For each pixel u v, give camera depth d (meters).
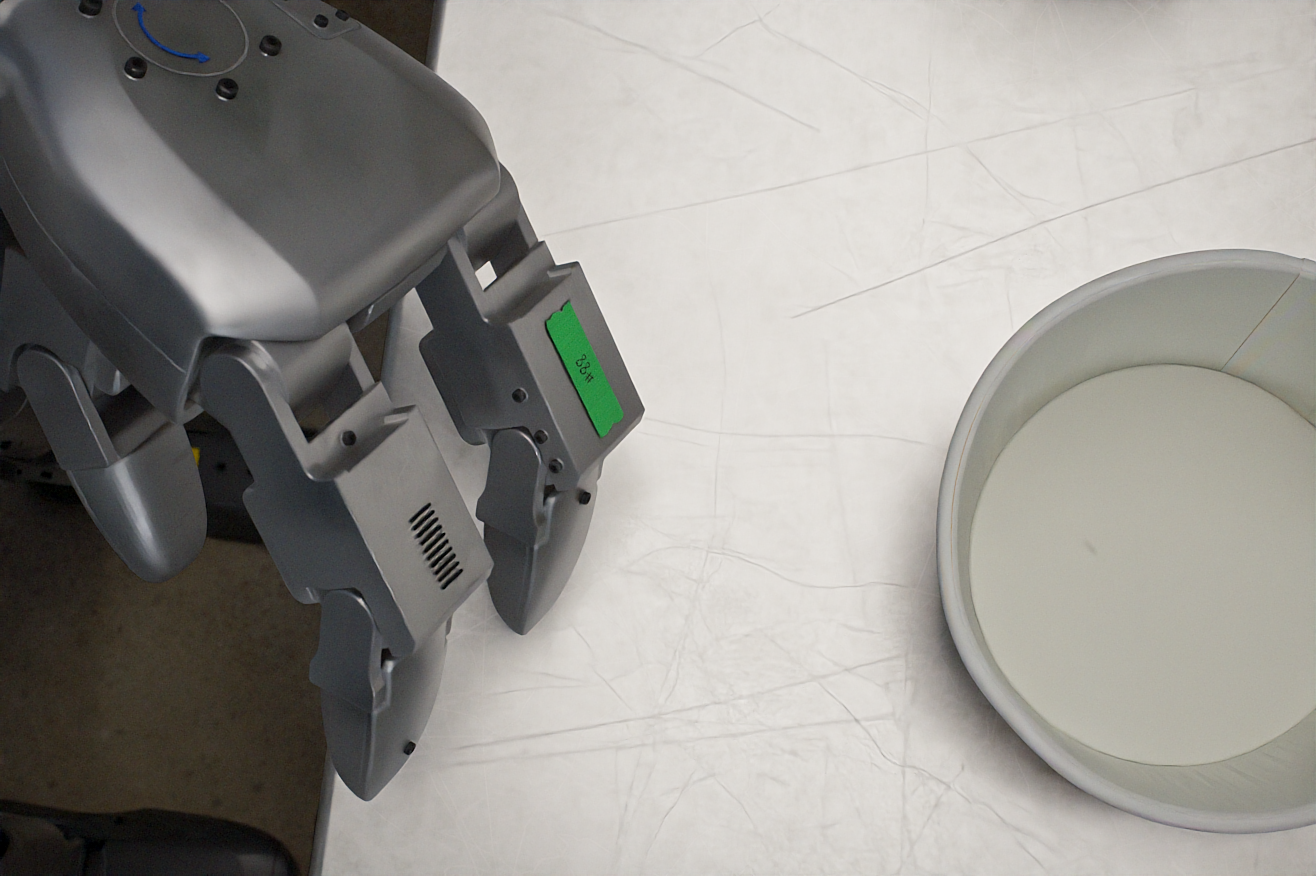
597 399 0.484
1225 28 0.579
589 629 0.565
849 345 0.571
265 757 1.485
